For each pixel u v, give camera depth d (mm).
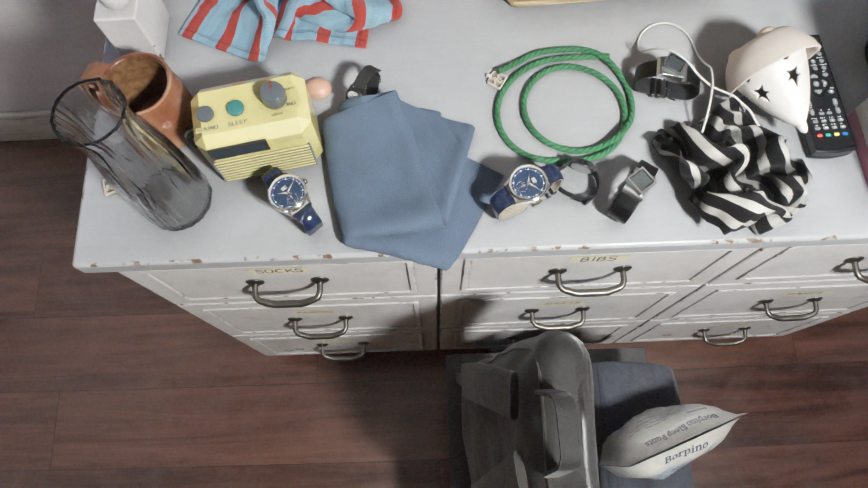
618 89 762
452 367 1217
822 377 1551
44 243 1689
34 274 1663
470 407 1015
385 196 708
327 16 787
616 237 713
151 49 767
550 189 718
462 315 1115
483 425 933
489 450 916
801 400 1535
